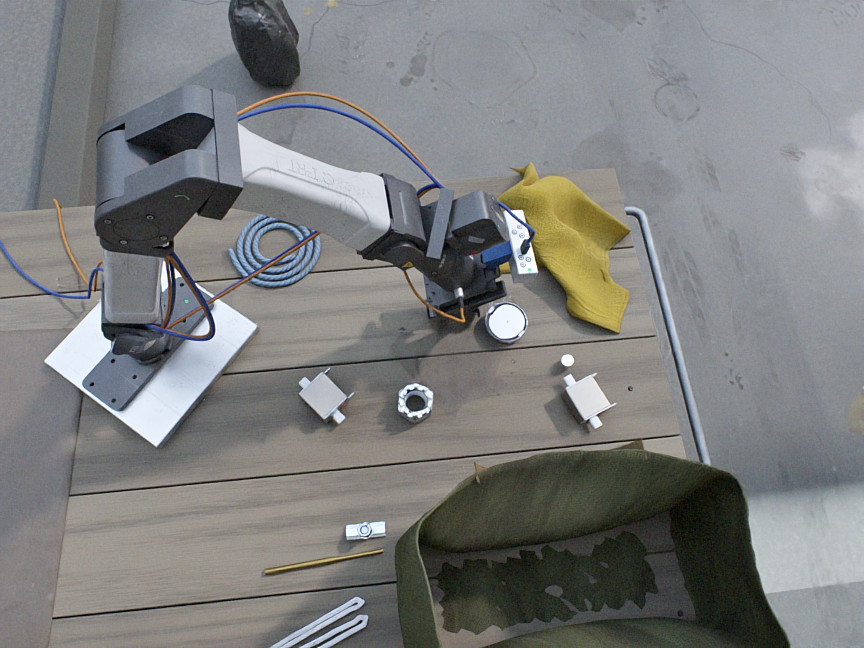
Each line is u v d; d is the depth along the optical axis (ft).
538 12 7.074
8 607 2.404
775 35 7.066
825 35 7.093
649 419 2.748
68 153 5.803
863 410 5.525
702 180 6.334
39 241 2.966
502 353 2.836
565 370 2.816
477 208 2.081
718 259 6.018
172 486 2.627
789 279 5.965
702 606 2.449
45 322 2.823
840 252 6.088
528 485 2.111
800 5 7.247
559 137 6.468
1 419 2.660
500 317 2.841
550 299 2.938
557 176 3.015
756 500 5.220
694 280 5.930
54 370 2.742
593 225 3.041
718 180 6.341
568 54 6.867
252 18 5.776
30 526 2.510
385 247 2.026
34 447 2.622
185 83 6.574
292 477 2.615
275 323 2.855
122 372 2.663
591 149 6.427
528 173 2.990
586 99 6.654
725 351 5.685
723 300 5.865
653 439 2.718
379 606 2.450
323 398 2.639
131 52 6.701
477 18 7.013
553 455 2.072
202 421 2.686
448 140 6.413
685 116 6.615
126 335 2.304
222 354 2.739
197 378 2.697
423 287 2.940
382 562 2.508
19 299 2.859
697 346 5.694
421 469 2.642
